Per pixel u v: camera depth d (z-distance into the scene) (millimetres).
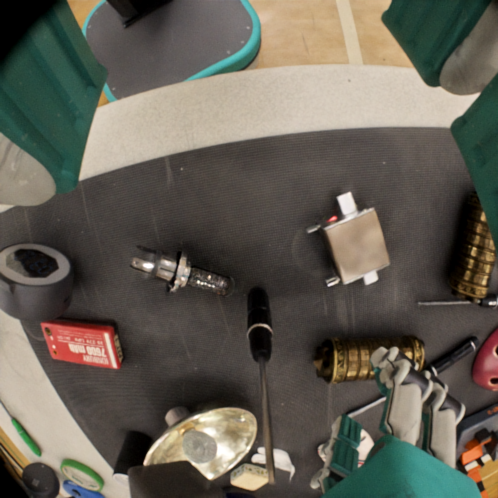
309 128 235
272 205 249
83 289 257
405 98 230
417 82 225
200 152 230
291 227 256
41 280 189
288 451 351
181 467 77
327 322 289
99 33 531
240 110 226
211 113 224
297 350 296
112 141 222
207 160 233
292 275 270
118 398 303
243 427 303
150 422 318
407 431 94
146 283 261
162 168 231
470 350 303
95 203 233
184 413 292
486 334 321
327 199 251
